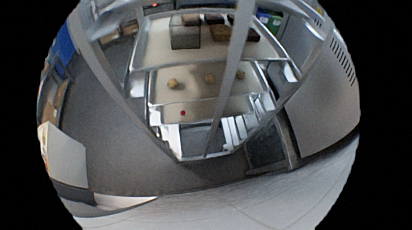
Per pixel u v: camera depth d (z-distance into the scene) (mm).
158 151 1306
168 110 639
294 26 410
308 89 452
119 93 256
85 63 1954
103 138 1336
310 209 100
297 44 442
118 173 1180
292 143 594
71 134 1322
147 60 330
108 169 1187
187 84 499
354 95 169
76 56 2020
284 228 96
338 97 278
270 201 250
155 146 1327
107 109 1501
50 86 1225
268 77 777
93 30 135
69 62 1768
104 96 1588
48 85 1136
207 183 1180
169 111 637
